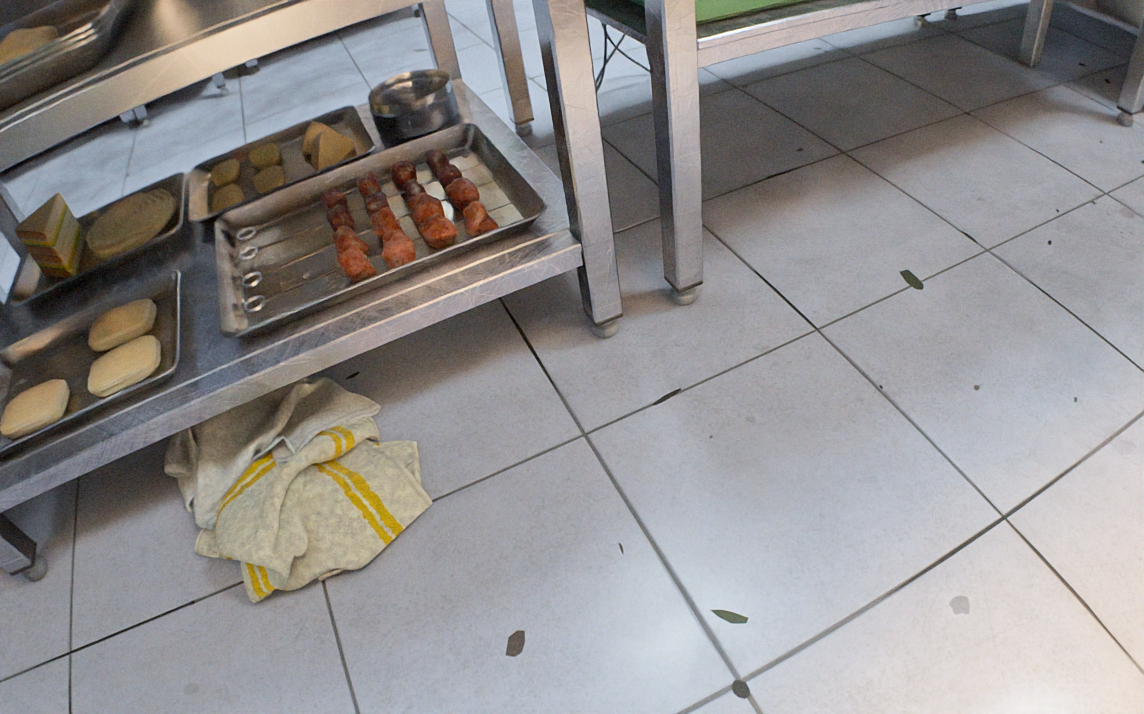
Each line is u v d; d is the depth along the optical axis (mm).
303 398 895
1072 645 554
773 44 726
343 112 1129
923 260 943
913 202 1040
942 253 949
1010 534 644
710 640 625
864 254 967
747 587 656
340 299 769
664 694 596
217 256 844
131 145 1710
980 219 993
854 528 680
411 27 1954
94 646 687
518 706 605
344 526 722
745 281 958
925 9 774
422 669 640
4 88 480
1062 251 921
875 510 690
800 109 1287
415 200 860
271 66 1933
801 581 651
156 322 812
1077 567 605
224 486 787
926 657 578
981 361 803
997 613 592
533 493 766
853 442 752
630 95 1407
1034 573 611
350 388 917
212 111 1753
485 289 786
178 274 840
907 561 646
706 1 683
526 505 756
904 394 787
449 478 794
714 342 885
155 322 813
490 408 859
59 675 663
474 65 1646
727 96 1356
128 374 721
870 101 1286
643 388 849
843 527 683
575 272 1019
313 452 762
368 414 864
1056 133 1150
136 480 854
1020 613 587
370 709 617
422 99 1010
